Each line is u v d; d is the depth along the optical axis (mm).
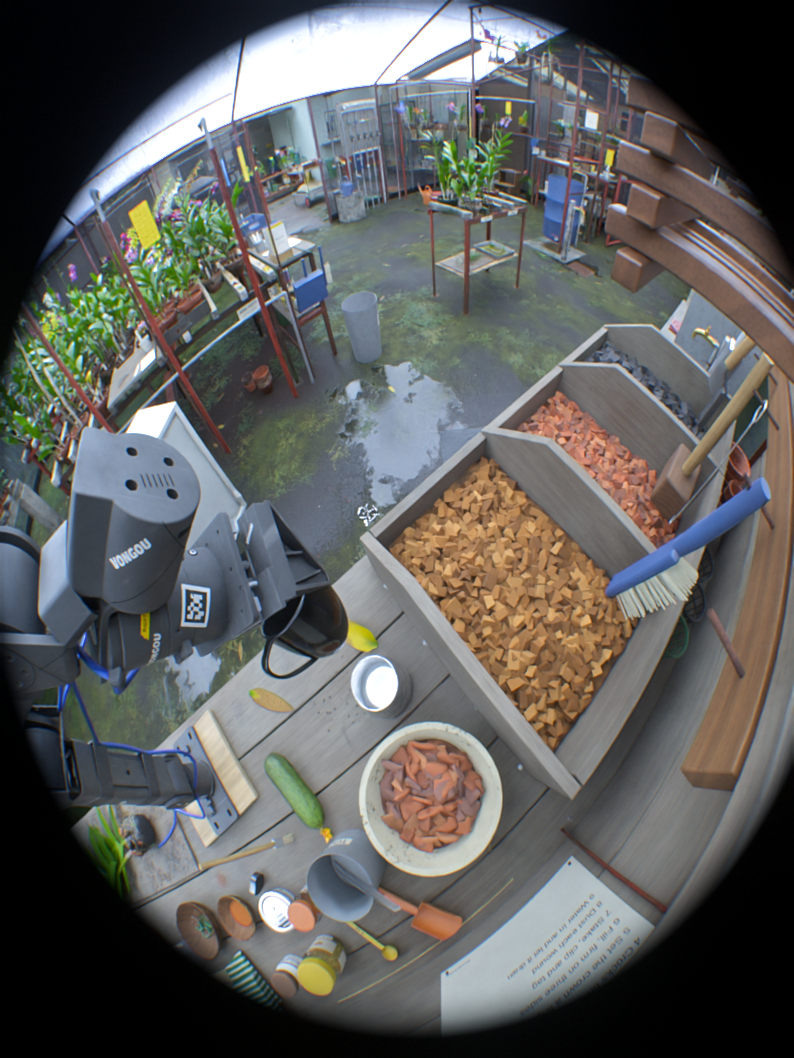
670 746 314
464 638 479
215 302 3288
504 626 474
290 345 2457
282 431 2002
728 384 974
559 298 2539
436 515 597
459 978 214
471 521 561
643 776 324
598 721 335
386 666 510
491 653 461
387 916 335
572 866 290
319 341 2423
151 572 115
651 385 662
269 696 519
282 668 544
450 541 556
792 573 100
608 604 456
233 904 319
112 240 726
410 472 1767
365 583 607
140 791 237
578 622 453
